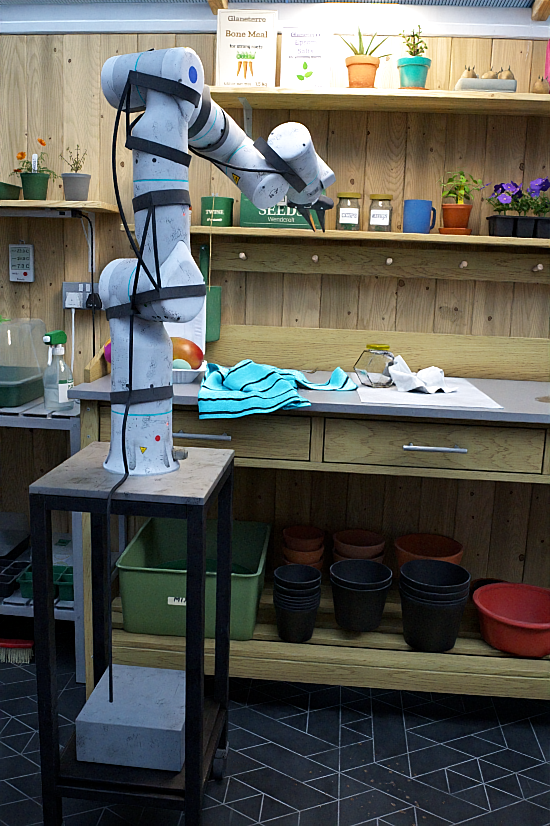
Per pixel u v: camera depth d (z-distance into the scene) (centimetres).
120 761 161.2
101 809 178.6
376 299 249.1
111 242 253.5
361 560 225.4
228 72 228.1
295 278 250.2
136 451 153.3
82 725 160.4
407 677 207.9
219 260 244.6
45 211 234.6
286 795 186.3
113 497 142.5
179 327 233.9
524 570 261.9
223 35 226.0
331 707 225.3
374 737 211.1
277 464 199.7
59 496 143.9
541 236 224.9
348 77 225.3
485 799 186.5
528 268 236.2
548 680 204.3
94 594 184.7
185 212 143.8
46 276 257.7
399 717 221.1
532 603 230.6
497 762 201.2
